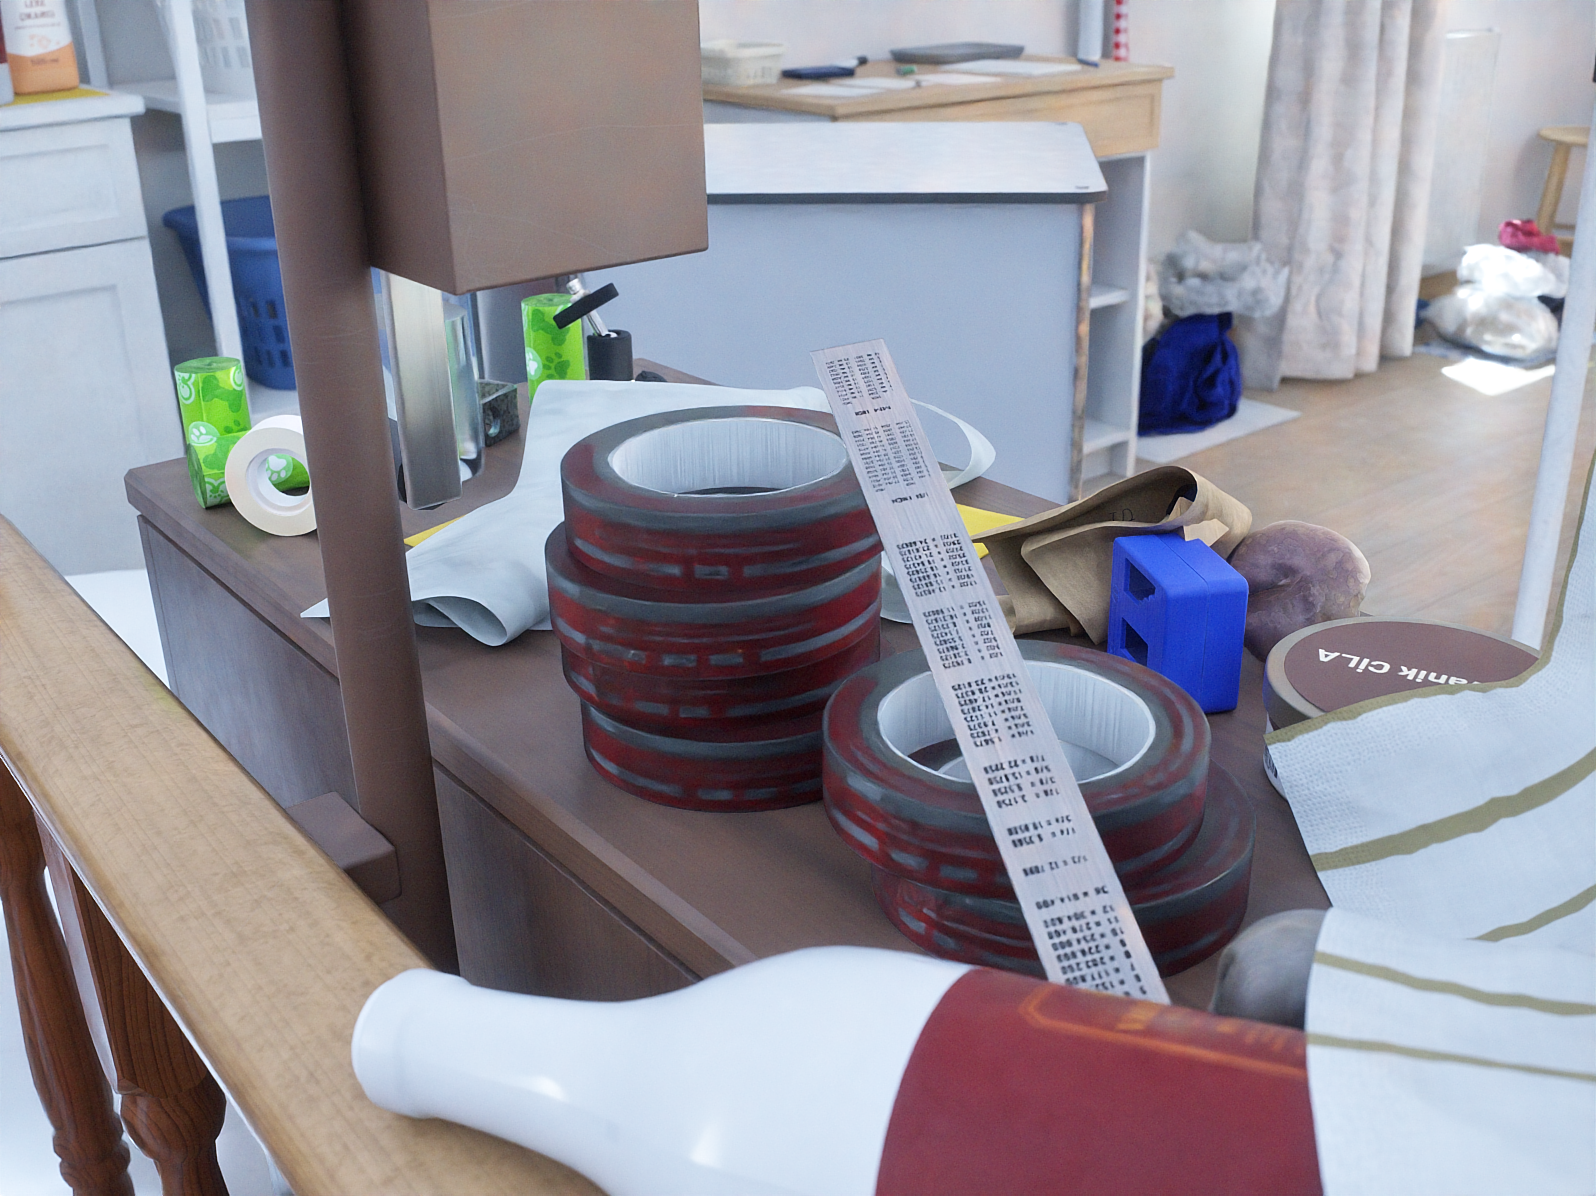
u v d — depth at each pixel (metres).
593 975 0.531
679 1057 0.325
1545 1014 0.314
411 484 0.611
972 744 0.431
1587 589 0.476
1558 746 0.469
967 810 0.420
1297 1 3.425
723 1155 0.306
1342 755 0.479
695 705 0.514
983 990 0.315
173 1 1.917
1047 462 1.373
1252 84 3.877
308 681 0.690
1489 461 3.317
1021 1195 0.280
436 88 0.431
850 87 2.697
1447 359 4.040
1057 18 3.420
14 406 1.953
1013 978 0.324
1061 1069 0.292
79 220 1.935
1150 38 3.613
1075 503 0.609
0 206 1.874
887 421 0.515
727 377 1.375
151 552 0.850
